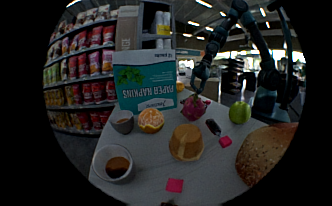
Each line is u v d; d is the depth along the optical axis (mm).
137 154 127
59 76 491
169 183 63
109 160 75
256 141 64
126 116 220
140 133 196
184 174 87
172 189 52
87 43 696
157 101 315
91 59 718
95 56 732
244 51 6961
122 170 66
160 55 289
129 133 190
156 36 918
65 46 438
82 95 758
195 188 55
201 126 221
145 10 944
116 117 200
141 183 62
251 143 70
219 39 346
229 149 122
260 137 63
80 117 653
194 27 9447
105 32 759
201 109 209
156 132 191
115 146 93
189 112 209
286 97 187
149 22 1350
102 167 52
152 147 152
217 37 347
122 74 252
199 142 114
